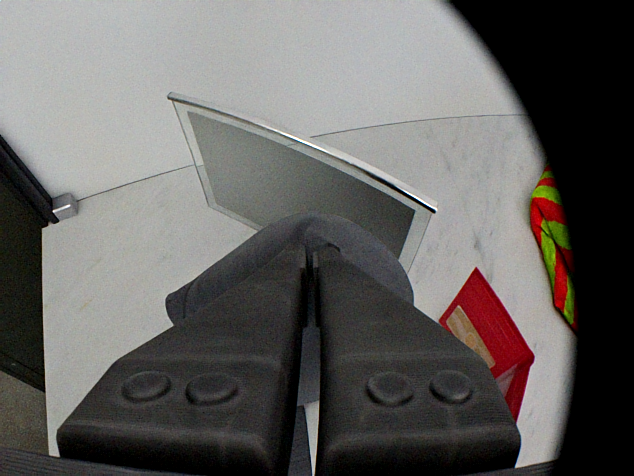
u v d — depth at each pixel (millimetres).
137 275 361
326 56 261
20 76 278
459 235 261
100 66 278
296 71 280
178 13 237
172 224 367
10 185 359
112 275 370
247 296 61
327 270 69
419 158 298
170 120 332
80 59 270
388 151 313
